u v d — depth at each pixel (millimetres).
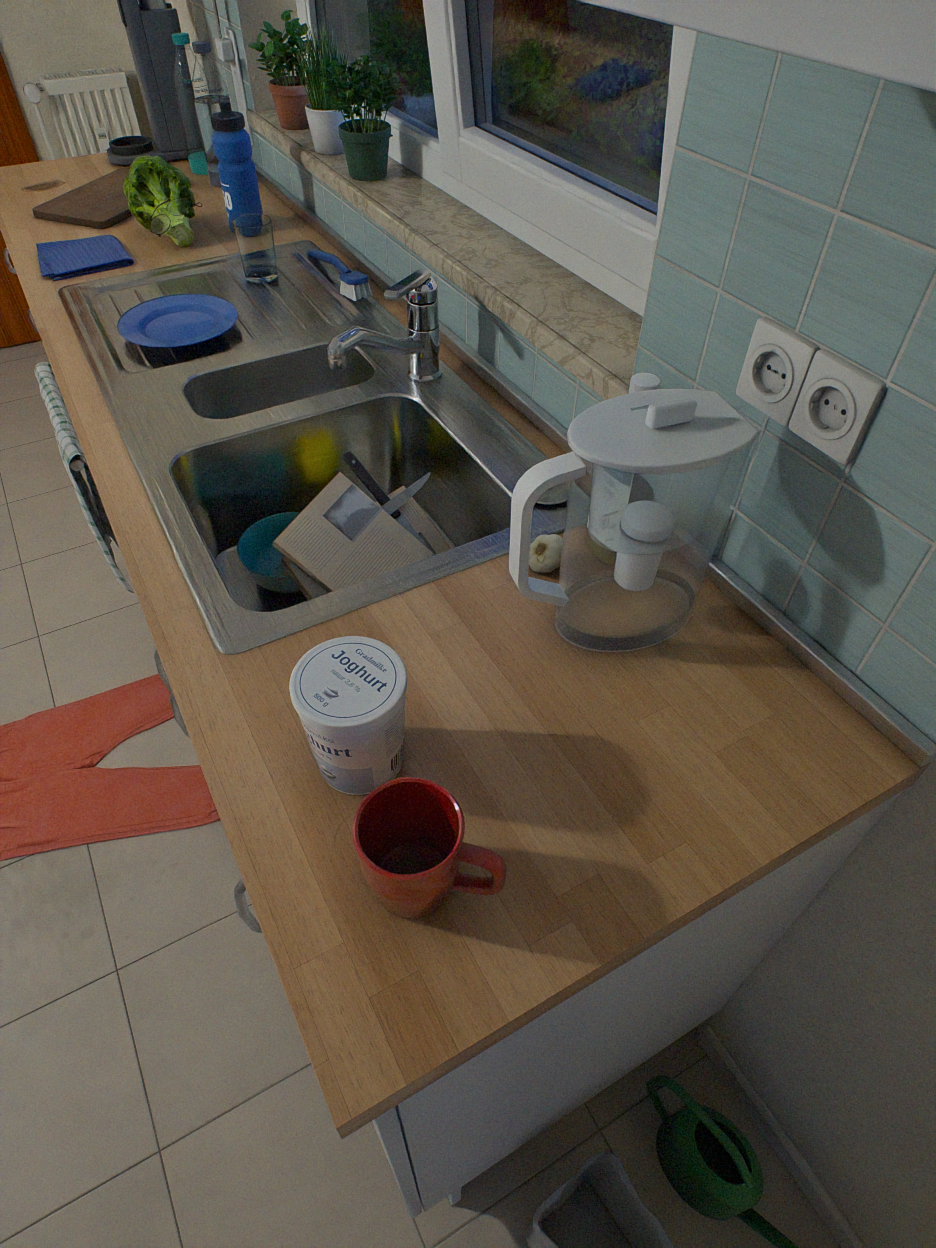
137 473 1019
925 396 597
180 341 1246
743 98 645
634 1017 860
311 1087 1321
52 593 2155
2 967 1456
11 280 2990
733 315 736
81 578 2198
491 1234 1185
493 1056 623
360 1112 518
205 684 772
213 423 1098
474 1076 638
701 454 629
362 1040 549
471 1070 617
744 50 628
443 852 636
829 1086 1067
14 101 2561
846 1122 1062
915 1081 900
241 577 1142
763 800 684
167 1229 1188
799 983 1042
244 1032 1380
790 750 721
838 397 664
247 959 1468
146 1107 1300
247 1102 1305
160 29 1750
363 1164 1246
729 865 641
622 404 681
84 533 2335
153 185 1515
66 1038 1372
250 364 1230
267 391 1270
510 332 1106
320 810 675
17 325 3101
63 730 1822
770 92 621
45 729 1824
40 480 2520
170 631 822
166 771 1747
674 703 758
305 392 1304
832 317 644
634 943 597
